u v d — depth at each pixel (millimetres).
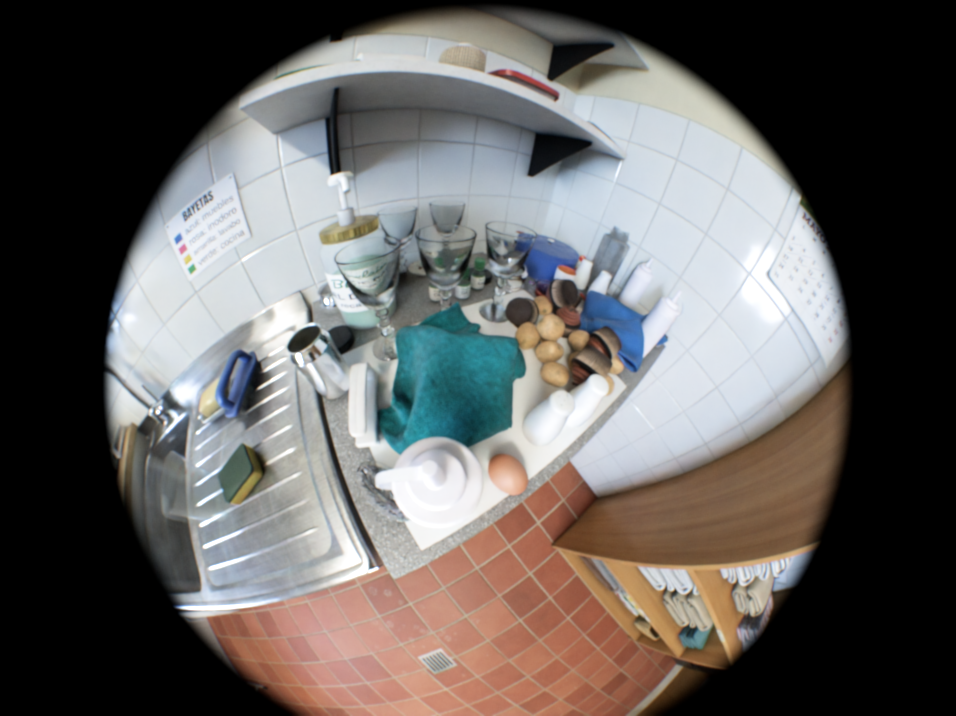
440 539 212
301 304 399
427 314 423
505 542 916
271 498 201
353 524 211
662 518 446
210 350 255
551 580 797
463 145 317
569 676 380
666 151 184
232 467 178
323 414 304
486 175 416
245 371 270
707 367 388
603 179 388
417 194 382
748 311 223
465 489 112
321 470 241
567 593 747
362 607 605
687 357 441
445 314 365
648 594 403
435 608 677
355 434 221
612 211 435
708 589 150
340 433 267
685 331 420
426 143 278
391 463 256
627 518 624
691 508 359
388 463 255
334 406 288
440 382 275
